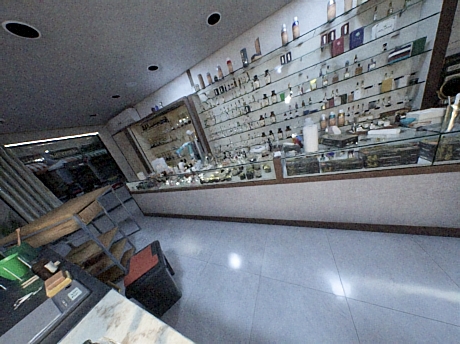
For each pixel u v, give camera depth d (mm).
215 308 1025
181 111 3029
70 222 1239
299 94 1914
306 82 2003
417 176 919
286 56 1877
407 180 949
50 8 1019
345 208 1202
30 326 360
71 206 1453
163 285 1037
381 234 1158
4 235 2664
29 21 1056
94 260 1605
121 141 3874
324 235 1301
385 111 1830
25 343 324
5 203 2709
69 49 1395
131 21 1312
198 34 1762
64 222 1219
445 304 736
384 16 1501
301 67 1949
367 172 1017
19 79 1565
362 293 867
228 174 1678
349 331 748
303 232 1398
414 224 1054
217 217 1955
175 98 2951
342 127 2081
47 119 2749
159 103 2875
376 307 797
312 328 796
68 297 415
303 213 1388
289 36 1857
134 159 4034
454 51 1439
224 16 1609
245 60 1980
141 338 285
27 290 528
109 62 1750
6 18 995
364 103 1871
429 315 719
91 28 1258
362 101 1870
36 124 2812
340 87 1890
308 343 751
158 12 1310
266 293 1017
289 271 1106
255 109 2435
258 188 1459
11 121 2394
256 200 1545
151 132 3684
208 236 1755
